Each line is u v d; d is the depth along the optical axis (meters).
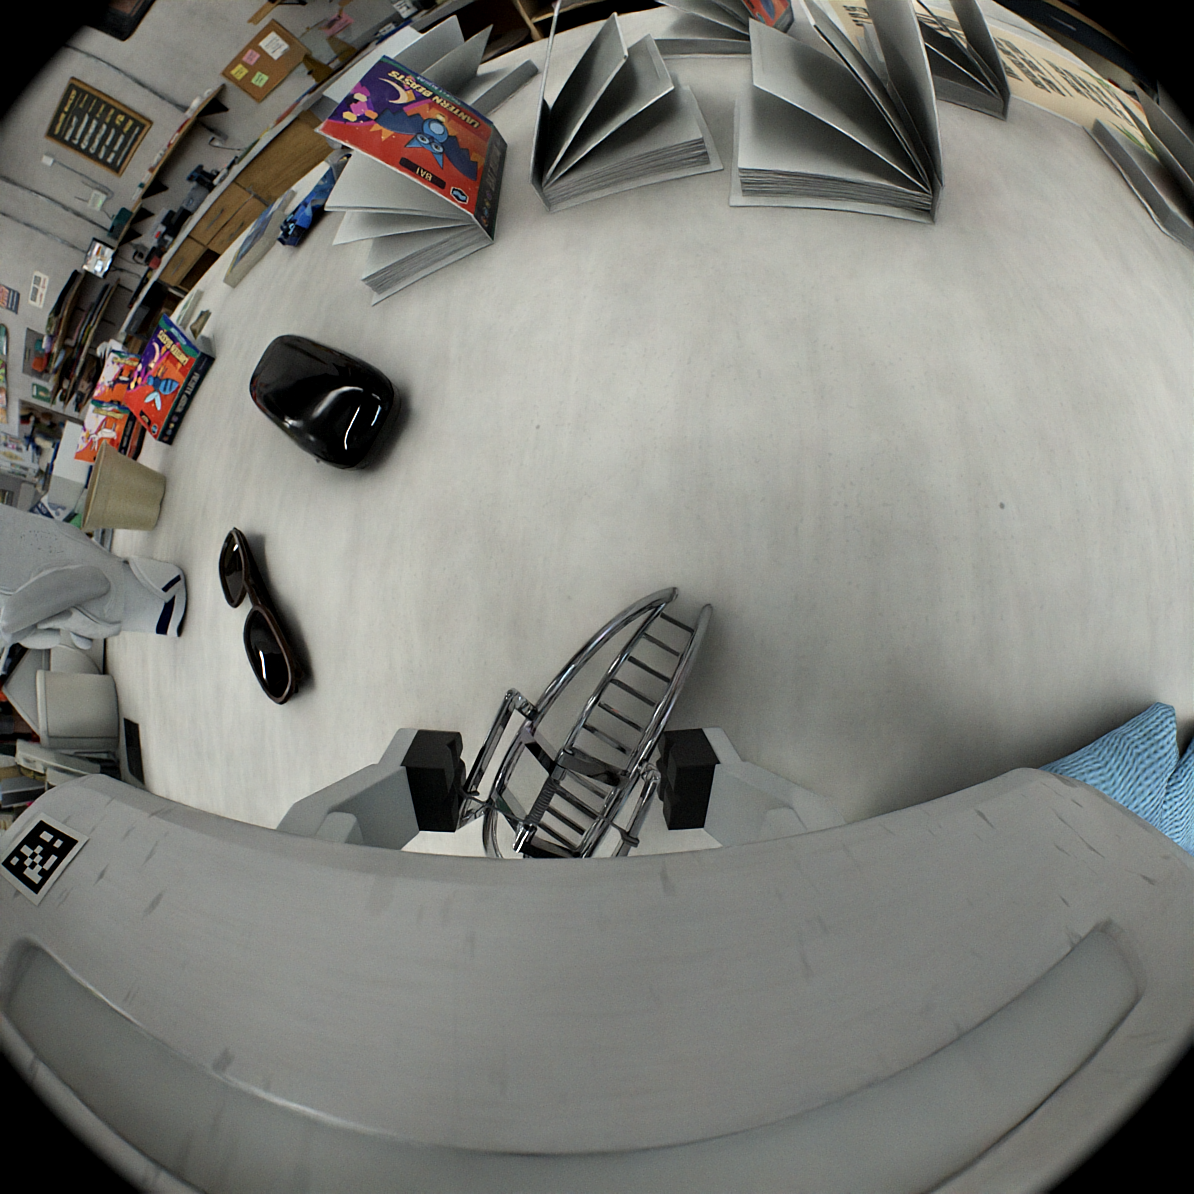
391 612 0.172
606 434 0.147
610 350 0.151
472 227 0.178
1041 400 0.093
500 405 0.166
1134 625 0.073
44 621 0.133
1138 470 0.075
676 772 0.087
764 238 0.135
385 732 0.166
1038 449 0.093
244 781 0.207
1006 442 0.098
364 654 0.175
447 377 0.179
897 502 0.111
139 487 0.296
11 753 0.196
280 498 0.219
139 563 0.234
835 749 0.109
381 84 0.119
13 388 2.006
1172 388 0.063
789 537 0.122
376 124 0.121
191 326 0.421
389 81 0.123
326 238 0.271
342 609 0.184
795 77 0.090
